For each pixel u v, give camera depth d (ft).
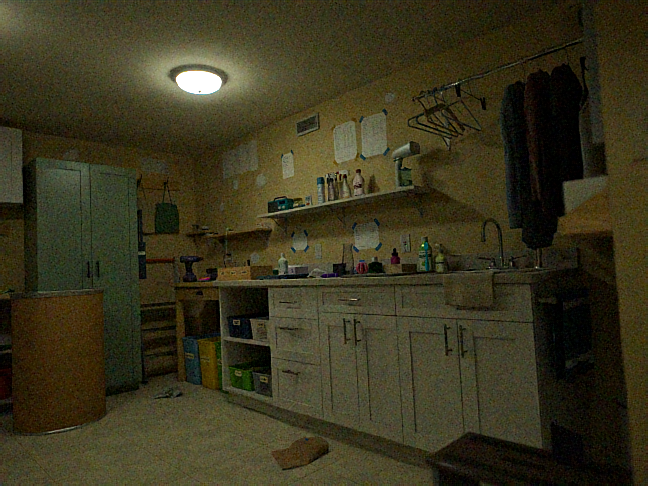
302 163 11.689
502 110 6.159
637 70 2.741
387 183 9.740
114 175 12.416
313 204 11.391
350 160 10.503
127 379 12.235
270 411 9.842
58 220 11.348
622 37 2.796
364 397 7.629
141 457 7.860
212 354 12.131
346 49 8.488
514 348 5.862
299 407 8.802
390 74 9.689
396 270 8.010
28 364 9.331
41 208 11.077
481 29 8.001
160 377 13.965
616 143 2.818
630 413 2.762
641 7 2.727
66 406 9.452
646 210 2.707
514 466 3.455
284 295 9.174
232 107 11.183
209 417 9.853
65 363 9.498
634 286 2.749
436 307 6.680
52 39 7.617
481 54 8.229
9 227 11.758
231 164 14.030
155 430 9.197
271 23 7.463
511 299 5.891
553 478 3.238
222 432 8.888
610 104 2.841
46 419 9.285
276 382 9.310
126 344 12.309
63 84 9.386
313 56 8.702
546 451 3.692
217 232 14.603
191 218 15.516
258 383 10.076
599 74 2.885
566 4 7.215
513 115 6.136
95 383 10.011
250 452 7.838
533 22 7.578
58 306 9.504
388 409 7.303
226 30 7.609
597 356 6.894
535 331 5.713
